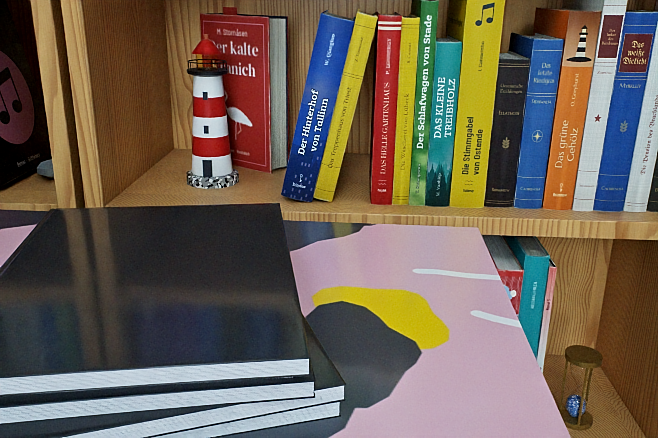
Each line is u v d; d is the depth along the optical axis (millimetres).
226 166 851
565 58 723
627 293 1006
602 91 730
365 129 1026
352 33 731
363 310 437
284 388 309
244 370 293
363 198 811
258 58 872
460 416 330
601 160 761
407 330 412
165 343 304
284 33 881
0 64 852
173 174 902
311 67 739
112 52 779
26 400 292
